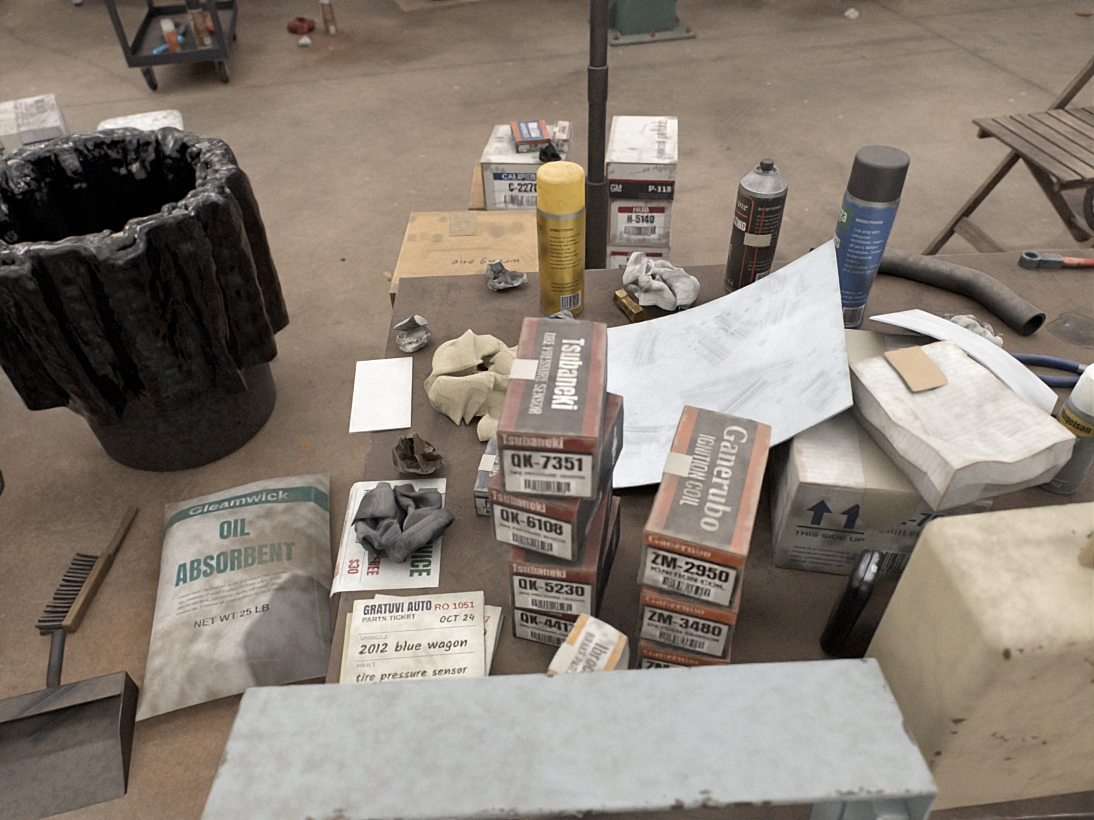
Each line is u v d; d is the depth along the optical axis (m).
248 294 1.684
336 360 2.182
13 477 1.879
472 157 3.119
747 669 0.528
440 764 0.477
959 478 0.665
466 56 3.994
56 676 1.428
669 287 1.133
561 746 0.484
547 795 0.458
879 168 0.930
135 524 1.762
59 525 1.765
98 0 4.918
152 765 1.360
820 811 0.590
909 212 2.714
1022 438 0.694
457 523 0.864
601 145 1.451
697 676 0.525
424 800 0.458
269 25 4.455
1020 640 0.463
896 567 0.779
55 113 2.468
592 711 0.504
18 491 1.845
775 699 0.508
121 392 1.673
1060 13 4.276
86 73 3.942
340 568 0.823
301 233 2.707
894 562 0.774
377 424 0.981
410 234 1.447
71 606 1.569
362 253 2.599
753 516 0.599
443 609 0.769
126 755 1.356
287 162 3.126
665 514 0.603
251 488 1.708
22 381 1.640
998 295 1.102
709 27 4.243
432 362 1.047
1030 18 4.226
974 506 0.707
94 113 3.551
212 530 1.587
